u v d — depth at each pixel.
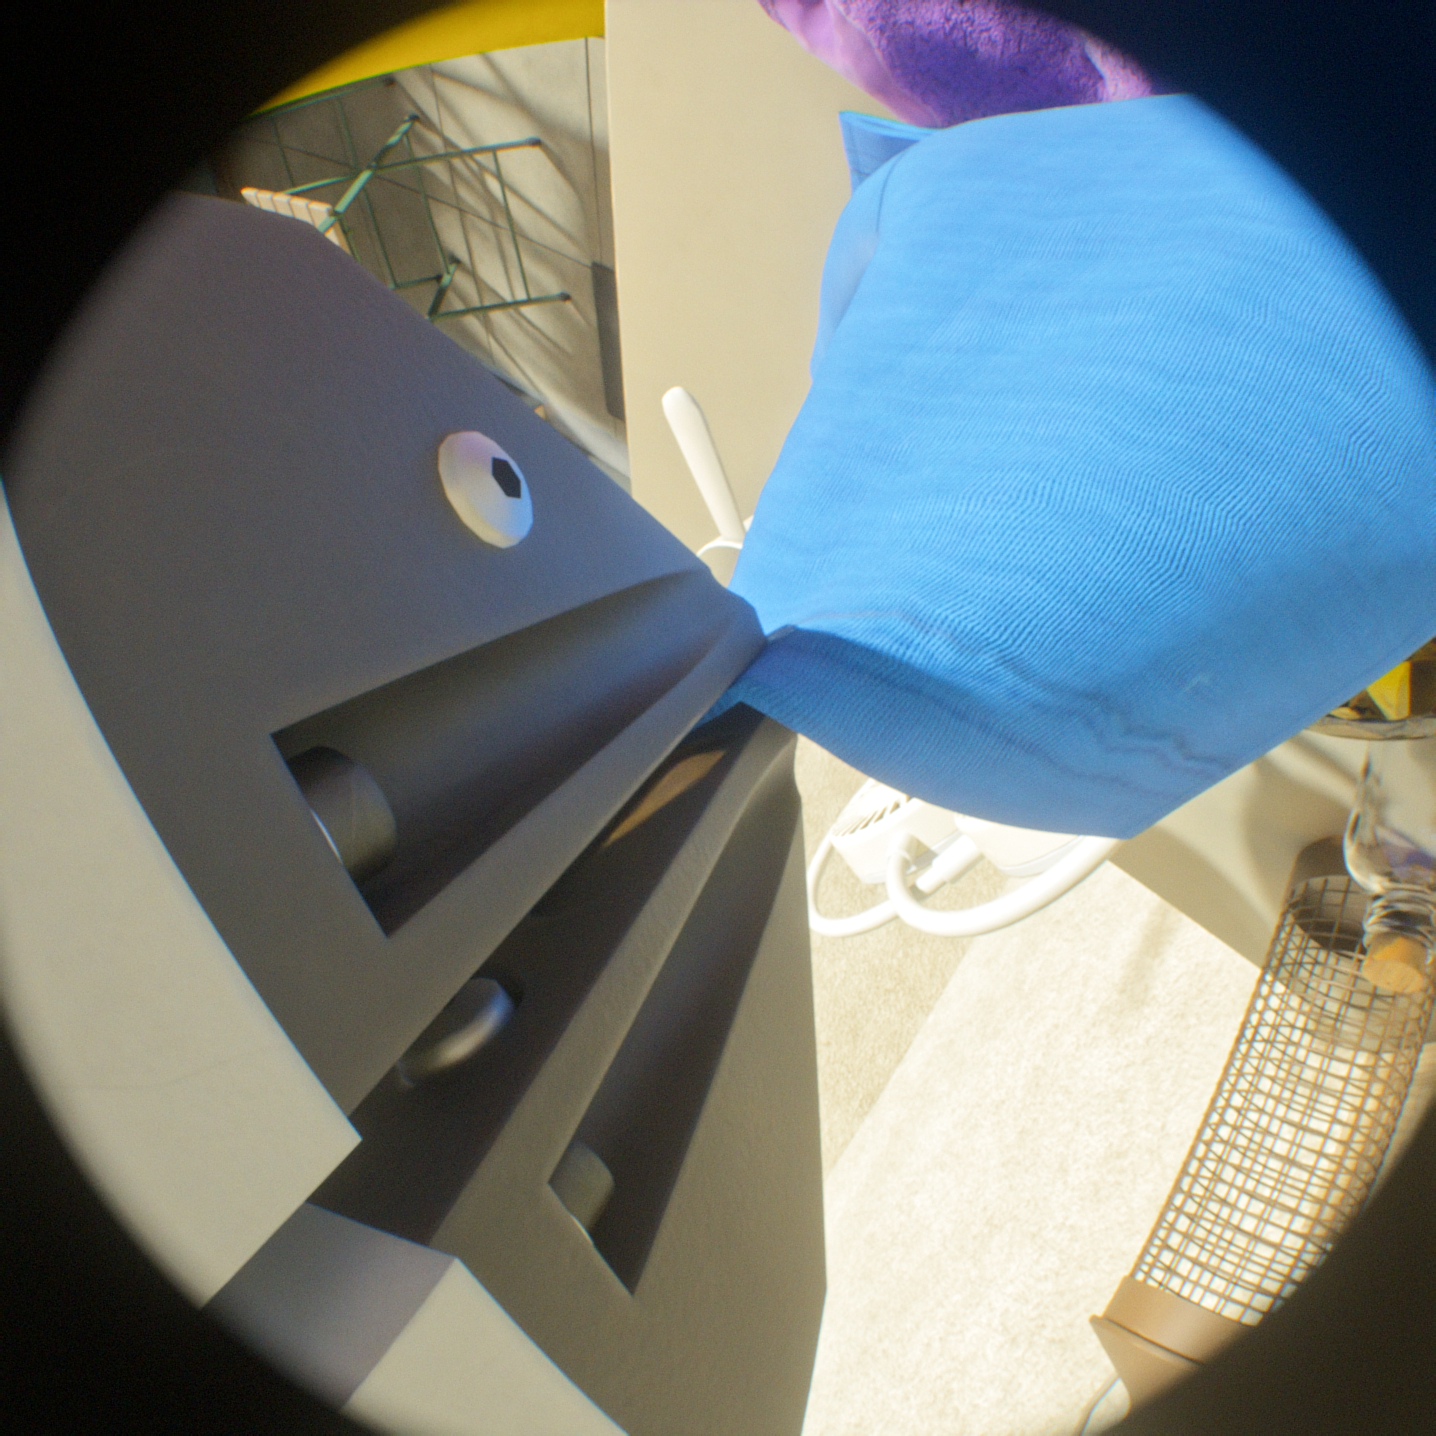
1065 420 0.064
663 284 0.259
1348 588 0.061
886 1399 0.544
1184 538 0.059
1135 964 0.723
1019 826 0.076
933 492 0.070
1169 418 0.060
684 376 0.292
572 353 1.707
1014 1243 0.569
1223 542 0.059
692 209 0.225
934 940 1.364
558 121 1.183
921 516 0.069
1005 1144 0.713
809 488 0.082
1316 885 0.256
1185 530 0.059
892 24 0.122
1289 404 0.057
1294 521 0.058
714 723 0.070
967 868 0.212
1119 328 0.065
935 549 0.066
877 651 0.064
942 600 0.064
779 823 0.064
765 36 0.164
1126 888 0.873
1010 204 0.082
